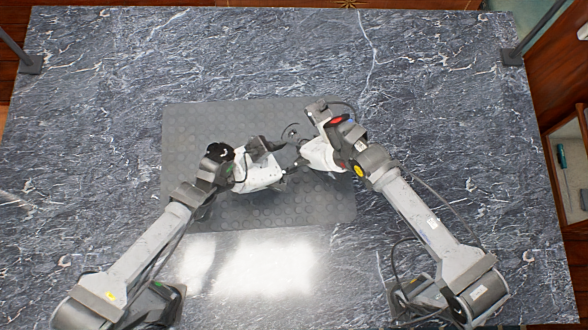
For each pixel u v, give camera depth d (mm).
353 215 1144
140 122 1216
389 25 1356
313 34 1335
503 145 1232
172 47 1301
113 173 1163
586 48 1391
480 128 1247
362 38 1336
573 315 1082
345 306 1070
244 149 945
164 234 759
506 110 1270
